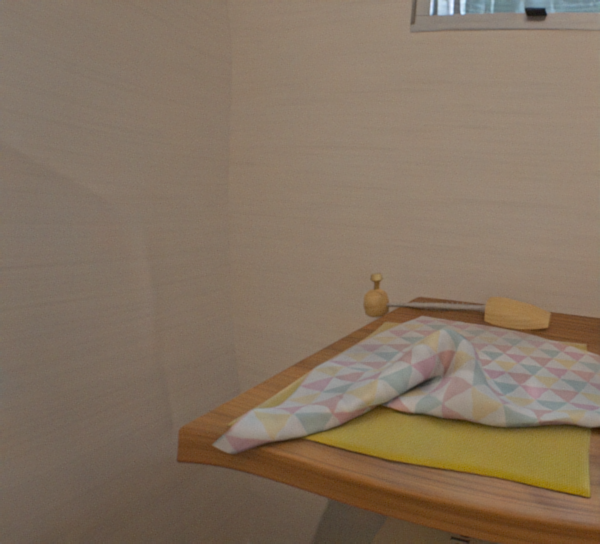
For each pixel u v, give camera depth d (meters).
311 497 0.756
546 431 0.297
